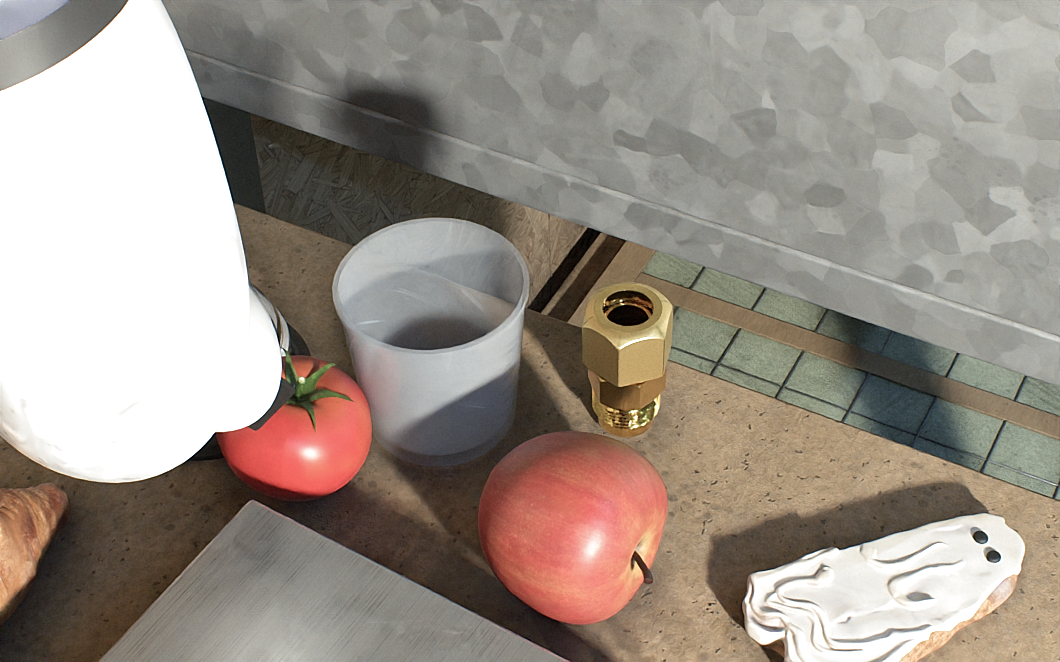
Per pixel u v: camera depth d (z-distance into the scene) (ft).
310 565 2.087
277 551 2.102
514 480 2.099
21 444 1.554
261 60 3.163
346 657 1.996
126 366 1.484
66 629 2.202
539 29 2.807
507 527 2.084
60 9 1.242
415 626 2.023
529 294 5.610
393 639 2.012
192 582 2.073
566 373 2.483
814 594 2.168
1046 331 2.698
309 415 2.238
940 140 2.573
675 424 2.413
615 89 2.809
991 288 2.696
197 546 2.287
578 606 2.082
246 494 2.345
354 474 2.292
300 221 4.187
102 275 1.384
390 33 2.969
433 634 2.015
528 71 2.873
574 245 5.826
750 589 2.175
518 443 2.396
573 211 3.023
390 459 2.381
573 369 2.488
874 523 2.288
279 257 2.661
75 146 1.287
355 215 4.420
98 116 1.290
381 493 2.341
